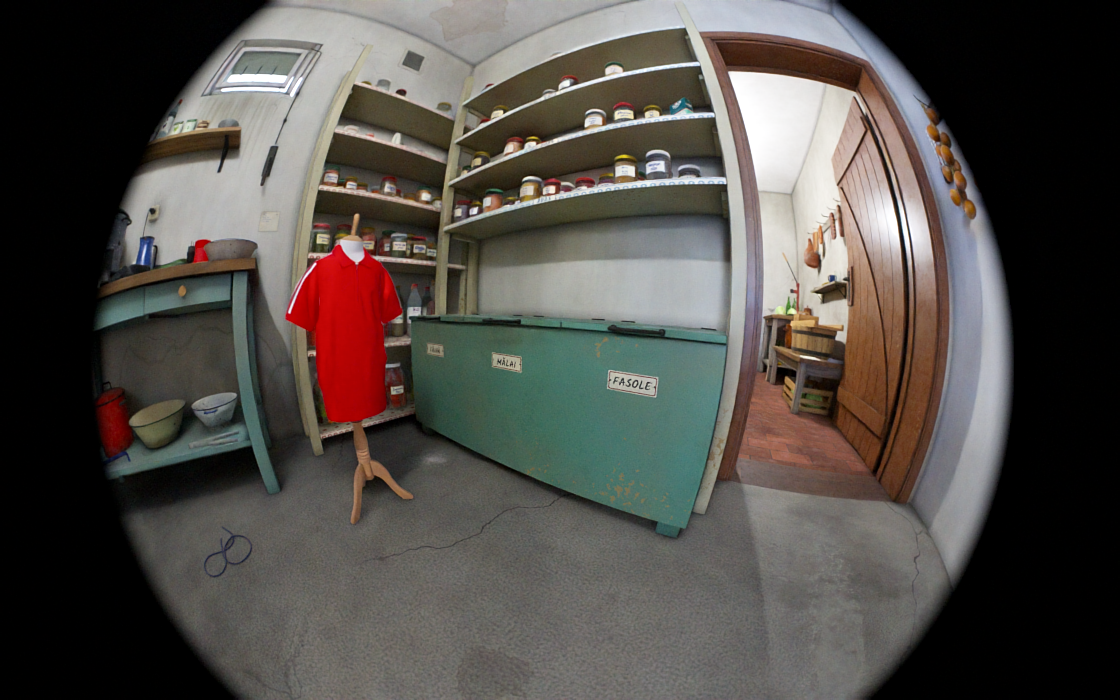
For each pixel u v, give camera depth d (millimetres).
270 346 899
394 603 407
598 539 695
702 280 923
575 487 819
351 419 627
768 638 272
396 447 1134
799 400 1614
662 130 704
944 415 283
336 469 868
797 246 2817
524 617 436
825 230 1700
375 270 650
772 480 888
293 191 813
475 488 915
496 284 1478
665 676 267
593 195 851
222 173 415
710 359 570
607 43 655
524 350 858
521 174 1157
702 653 299
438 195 1566
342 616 318
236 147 410
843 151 780
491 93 1050
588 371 747
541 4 746
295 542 459
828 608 257
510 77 929
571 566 595
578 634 395
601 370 725
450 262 1680
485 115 1261
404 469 971
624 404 701
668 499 657
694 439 608
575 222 1173
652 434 668
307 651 185
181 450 299
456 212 1257
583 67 843
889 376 691
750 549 565
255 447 558
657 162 723
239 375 512
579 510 828
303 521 549
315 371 1127
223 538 301
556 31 972
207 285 373
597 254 1141
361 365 636
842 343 1533
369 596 401
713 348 563
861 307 1035
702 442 598
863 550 356
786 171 2197
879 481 616
